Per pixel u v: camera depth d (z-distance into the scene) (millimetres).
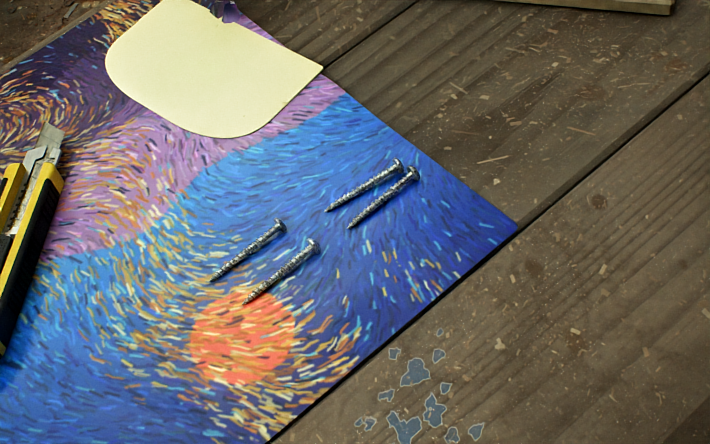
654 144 554
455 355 496
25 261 565
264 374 507
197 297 545
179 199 590
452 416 477
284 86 631
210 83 645
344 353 506
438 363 495
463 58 621
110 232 584
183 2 701
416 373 494
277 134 609
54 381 528
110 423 506
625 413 462
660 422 456
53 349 541
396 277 529
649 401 463
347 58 640
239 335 525
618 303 498
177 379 515
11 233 585
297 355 511
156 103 643
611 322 492
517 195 549
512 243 531
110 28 701
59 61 689
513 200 548
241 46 661
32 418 516
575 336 491
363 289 528
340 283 533
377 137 592
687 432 451
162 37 682
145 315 544
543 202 544
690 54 589
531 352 490
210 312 537
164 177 603
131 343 534
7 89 681
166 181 601
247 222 571
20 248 565
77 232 589
